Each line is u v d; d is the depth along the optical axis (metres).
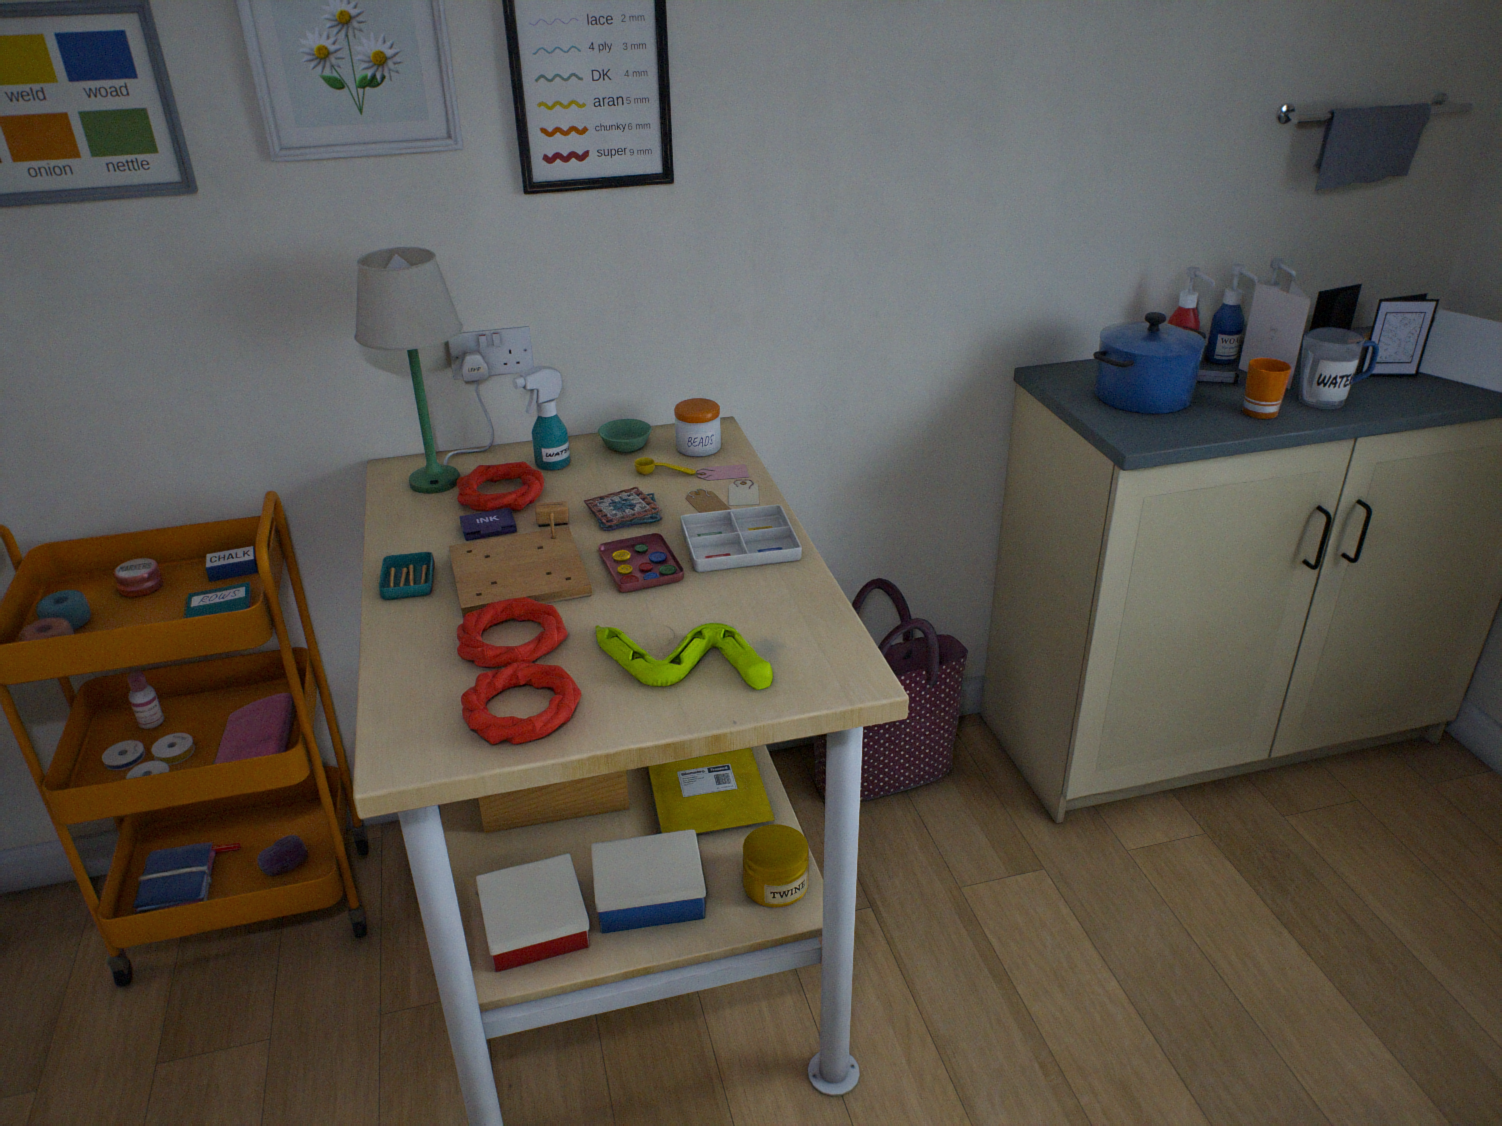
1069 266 2.348
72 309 1.910
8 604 1.899
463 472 2.111
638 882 1.879
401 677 1.579
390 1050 2.074
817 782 2.628
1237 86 2.250
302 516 2.188
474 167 1.963
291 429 2.102
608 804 2.112
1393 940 2.257
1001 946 2.256
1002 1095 1.984
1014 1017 2.117
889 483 2.493
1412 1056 2.039
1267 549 2.270
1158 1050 2.055
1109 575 2.197
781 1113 1.961
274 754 1.993
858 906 2.347
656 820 2.098
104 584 2.055
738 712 1.505
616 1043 2.081
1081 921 2.306
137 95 1.776
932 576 2.648
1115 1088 1.993
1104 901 2.350
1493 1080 1.997
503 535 1.911
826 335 2.284
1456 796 2.598
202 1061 2.060
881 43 2.036
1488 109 2.421
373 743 1.461
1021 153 2.203
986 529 2.622
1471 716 2.713
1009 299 2.350
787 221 2.150
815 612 1.703
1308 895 2.357
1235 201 2.373
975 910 2.334
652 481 2.071
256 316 1.990
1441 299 2.635
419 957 2.251
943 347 2.365
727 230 2.129
